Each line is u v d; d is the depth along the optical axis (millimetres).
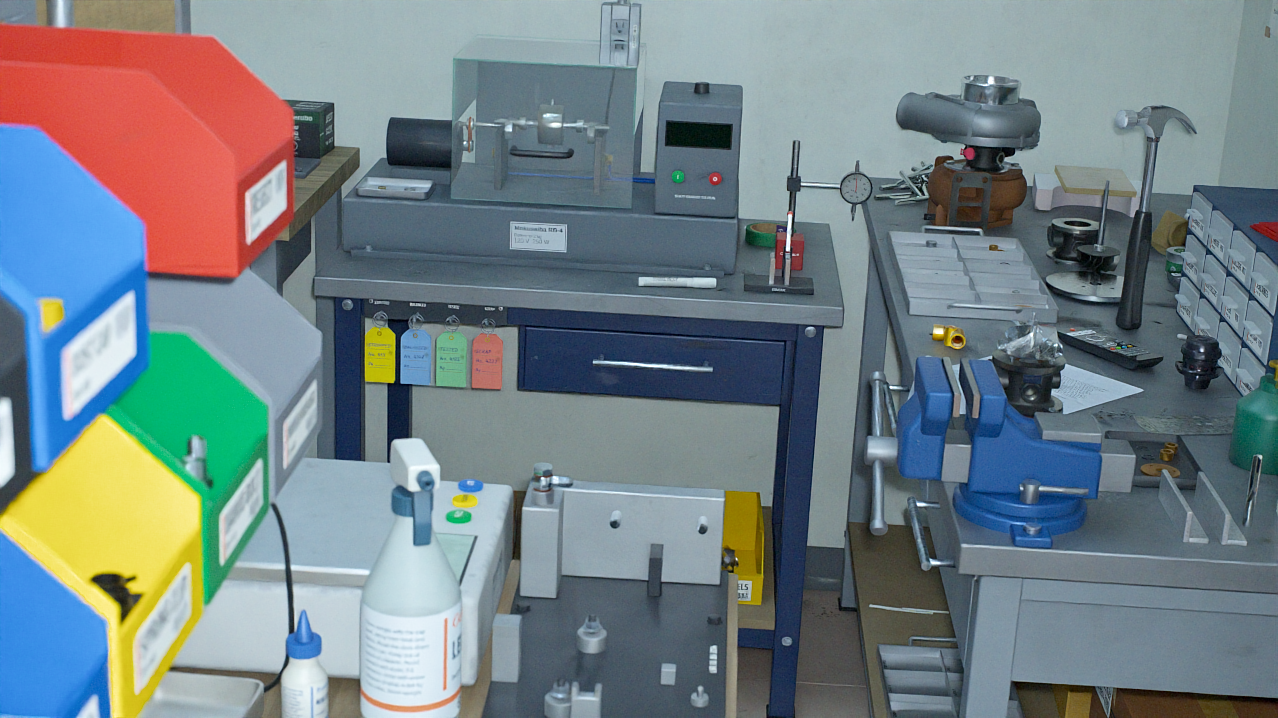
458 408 3848
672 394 3202
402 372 3190
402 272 3188
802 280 3210
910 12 3551
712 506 1749
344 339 3202
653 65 3609
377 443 3881
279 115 1169
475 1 3590
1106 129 3599
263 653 1555
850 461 3836
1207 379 2428
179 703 1521
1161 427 2289
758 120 3631
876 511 1955
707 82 3290
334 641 1548
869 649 3229
